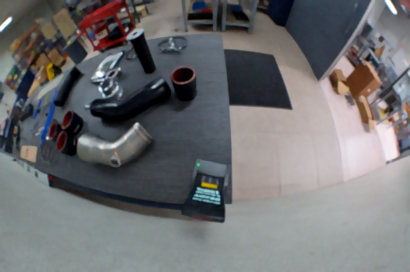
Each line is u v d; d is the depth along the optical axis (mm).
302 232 213
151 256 157
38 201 152
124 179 383
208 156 402
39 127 464
